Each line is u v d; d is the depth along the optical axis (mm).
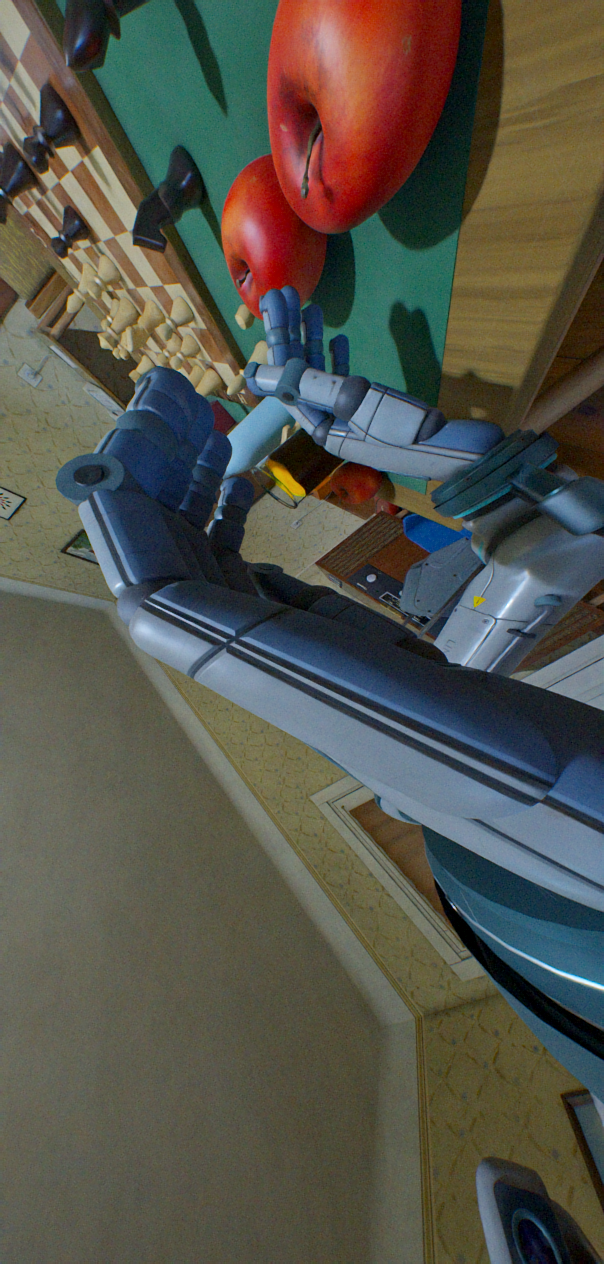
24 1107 727
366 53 88
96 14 121
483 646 202
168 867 1401
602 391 676
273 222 152
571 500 108
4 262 637
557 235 120
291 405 164
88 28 122
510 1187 188
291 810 1877
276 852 1845
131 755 1813
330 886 1683
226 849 1673
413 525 1188
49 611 2554
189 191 194
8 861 1078
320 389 148
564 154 104
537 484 132
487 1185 191
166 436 57
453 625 225
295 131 110
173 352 383
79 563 2600
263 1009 1174
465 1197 882
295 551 2330
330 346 186
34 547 2272
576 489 106
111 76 174
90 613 2962
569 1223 185
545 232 122
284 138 112
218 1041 1024
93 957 1009
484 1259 781
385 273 172
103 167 220
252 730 2128
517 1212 180
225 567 109
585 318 591
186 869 1445
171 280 284
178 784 1849
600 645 1413
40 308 709
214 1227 748
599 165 101
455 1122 1029
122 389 1755
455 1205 879
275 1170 875
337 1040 1239
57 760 1503
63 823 1286
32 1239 619
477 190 123
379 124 99
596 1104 59
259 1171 857
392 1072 1247
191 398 59
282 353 157
